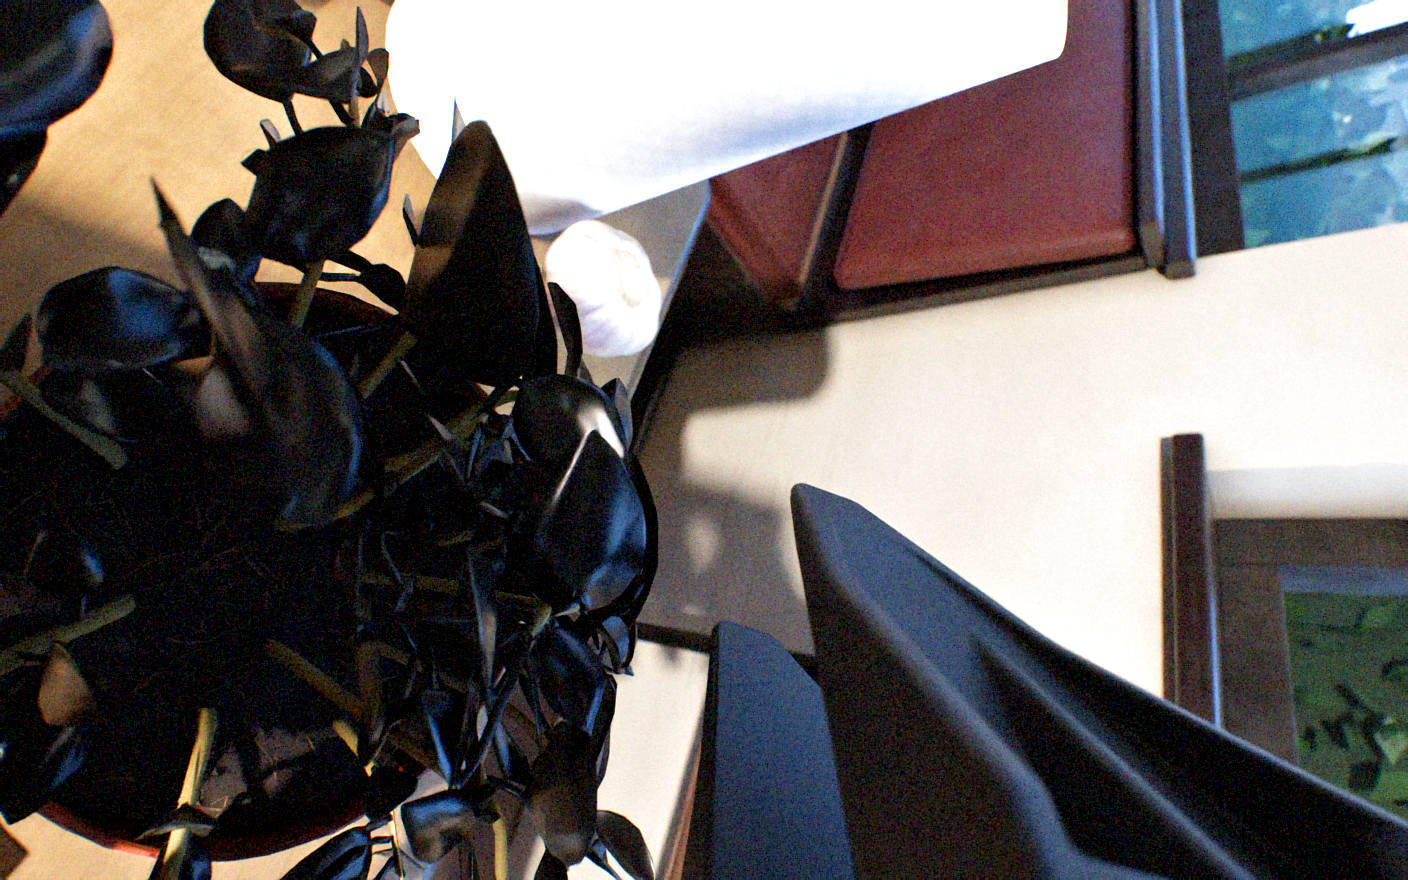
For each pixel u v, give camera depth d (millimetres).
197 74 240
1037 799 51
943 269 1011
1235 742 86
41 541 110
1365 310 744
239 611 151
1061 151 1005
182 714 141
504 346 124
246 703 149
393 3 300
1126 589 721
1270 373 761
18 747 112
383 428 179
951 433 939
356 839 151
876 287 1129
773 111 242
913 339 1067
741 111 243
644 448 1266
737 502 1076
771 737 121
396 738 146
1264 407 745
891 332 1099
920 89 230
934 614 101
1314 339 756
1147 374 836
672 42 227
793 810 112
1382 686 973
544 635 168
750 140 260
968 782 56
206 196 240
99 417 115
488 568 105
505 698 119
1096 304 928
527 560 121
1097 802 71
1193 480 715
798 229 1158
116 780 132
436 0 274
